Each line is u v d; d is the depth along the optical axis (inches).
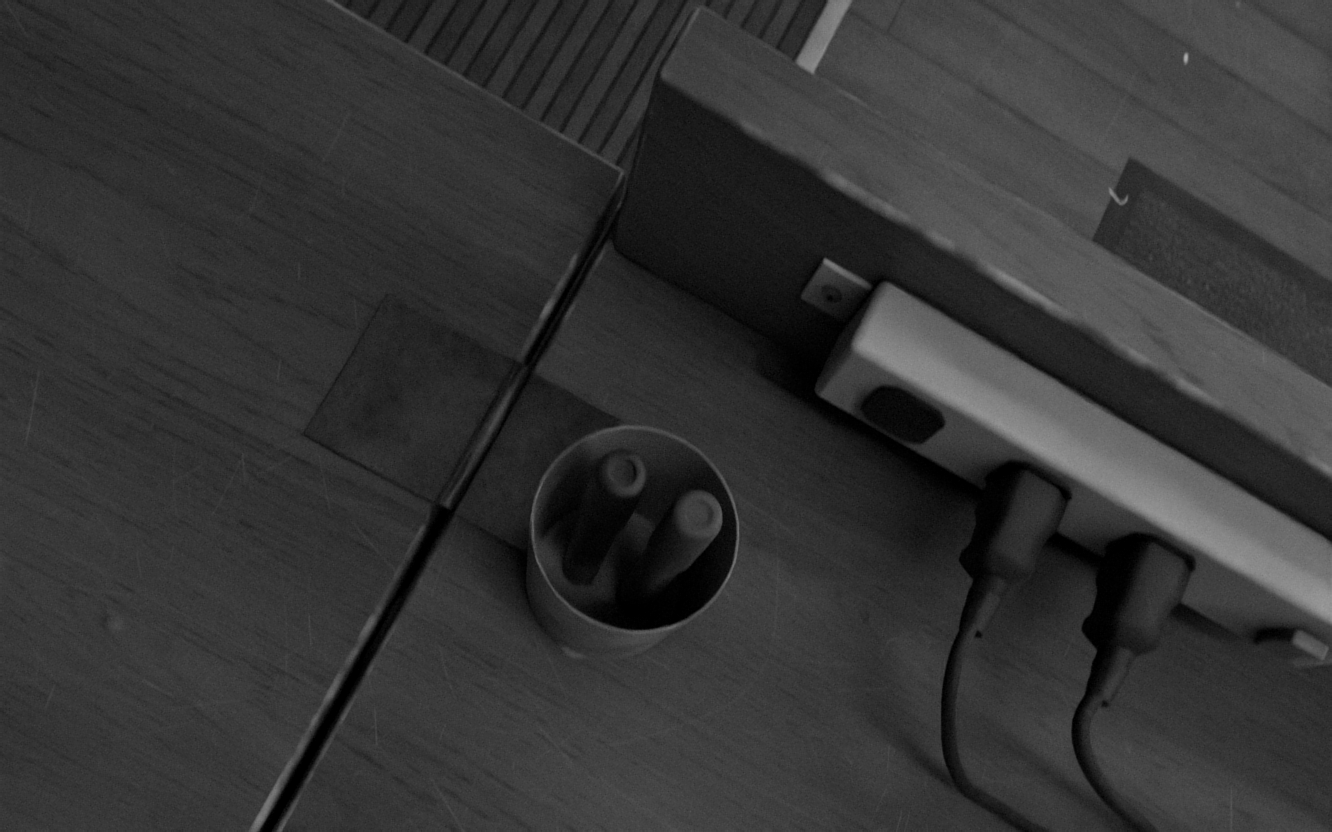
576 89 59.27
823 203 16.22
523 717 18.71
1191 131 66.90
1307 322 66.44
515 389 19.23
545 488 16.09
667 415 19.91
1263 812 21.17
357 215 19.30
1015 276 16.03
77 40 18.77
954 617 20.47
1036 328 16.61
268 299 18.81
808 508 20.20
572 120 58.98
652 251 19.52
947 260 16.12
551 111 58.82
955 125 63.77
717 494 16.39
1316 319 66.60
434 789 18.27
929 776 19.96
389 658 18.41
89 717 17.41
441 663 18.56
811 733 19.64
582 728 18.87
